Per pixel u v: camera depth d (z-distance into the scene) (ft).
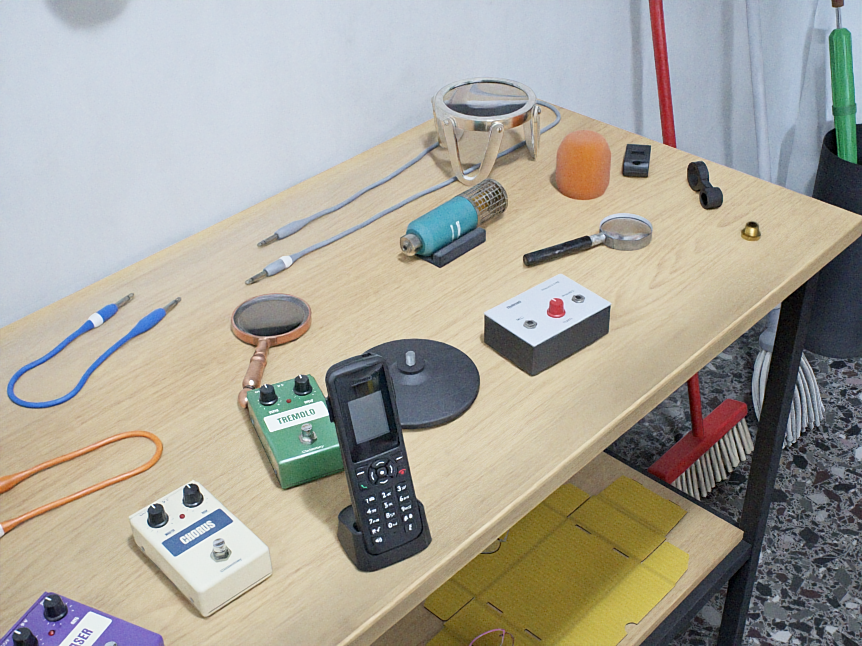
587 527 5.664
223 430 3.561
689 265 4.251
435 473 3.381
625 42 6.351
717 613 6.448
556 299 3.772
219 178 4.573
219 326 4.011
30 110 3.841
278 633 2.918
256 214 4.633
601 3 6.032
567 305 3.824
